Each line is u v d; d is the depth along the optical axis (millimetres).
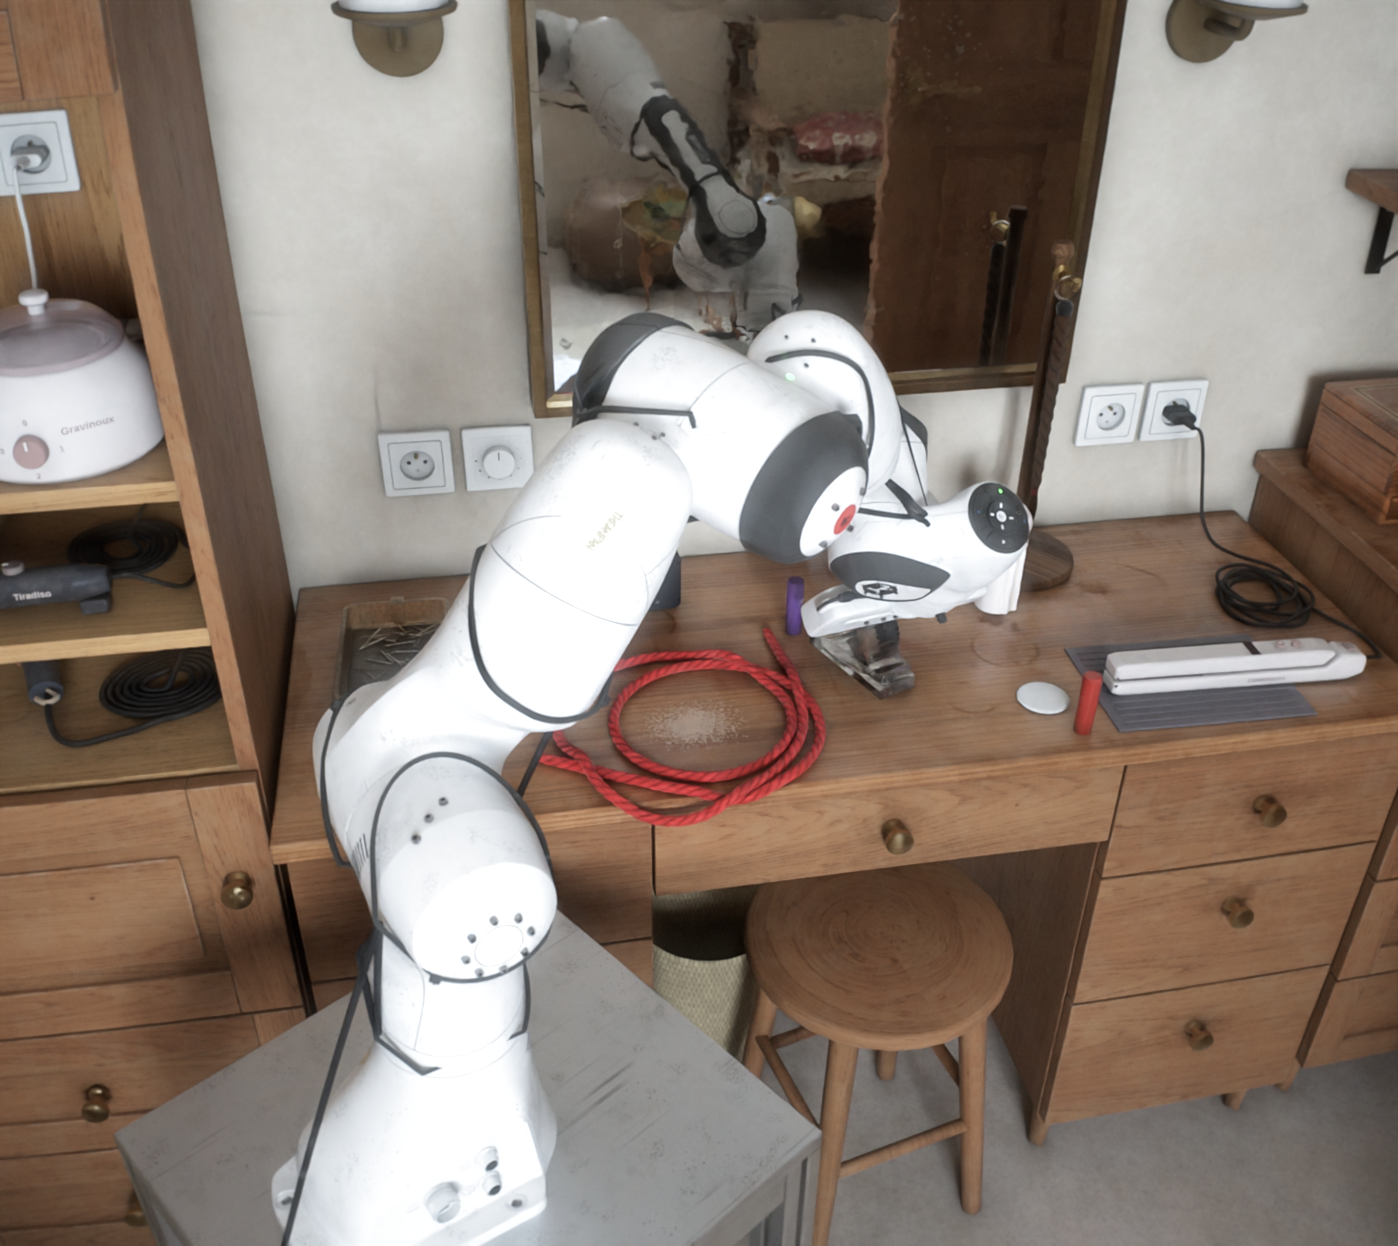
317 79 1387
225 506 1287
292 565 1673
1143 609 1680
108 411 1154
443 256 1507
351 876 1359
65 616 1261
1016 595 1659
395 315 1532
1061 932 1703
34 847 1310
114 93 976
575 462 825
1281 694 1527
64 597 1243
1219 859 1599
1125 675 1503
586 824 1357
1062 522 1862
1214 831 1571
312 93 1393
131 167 1024
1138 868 1580
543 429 1640
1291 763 1535
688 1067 1159
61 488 1154
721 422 868
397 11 1231
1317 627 1652
